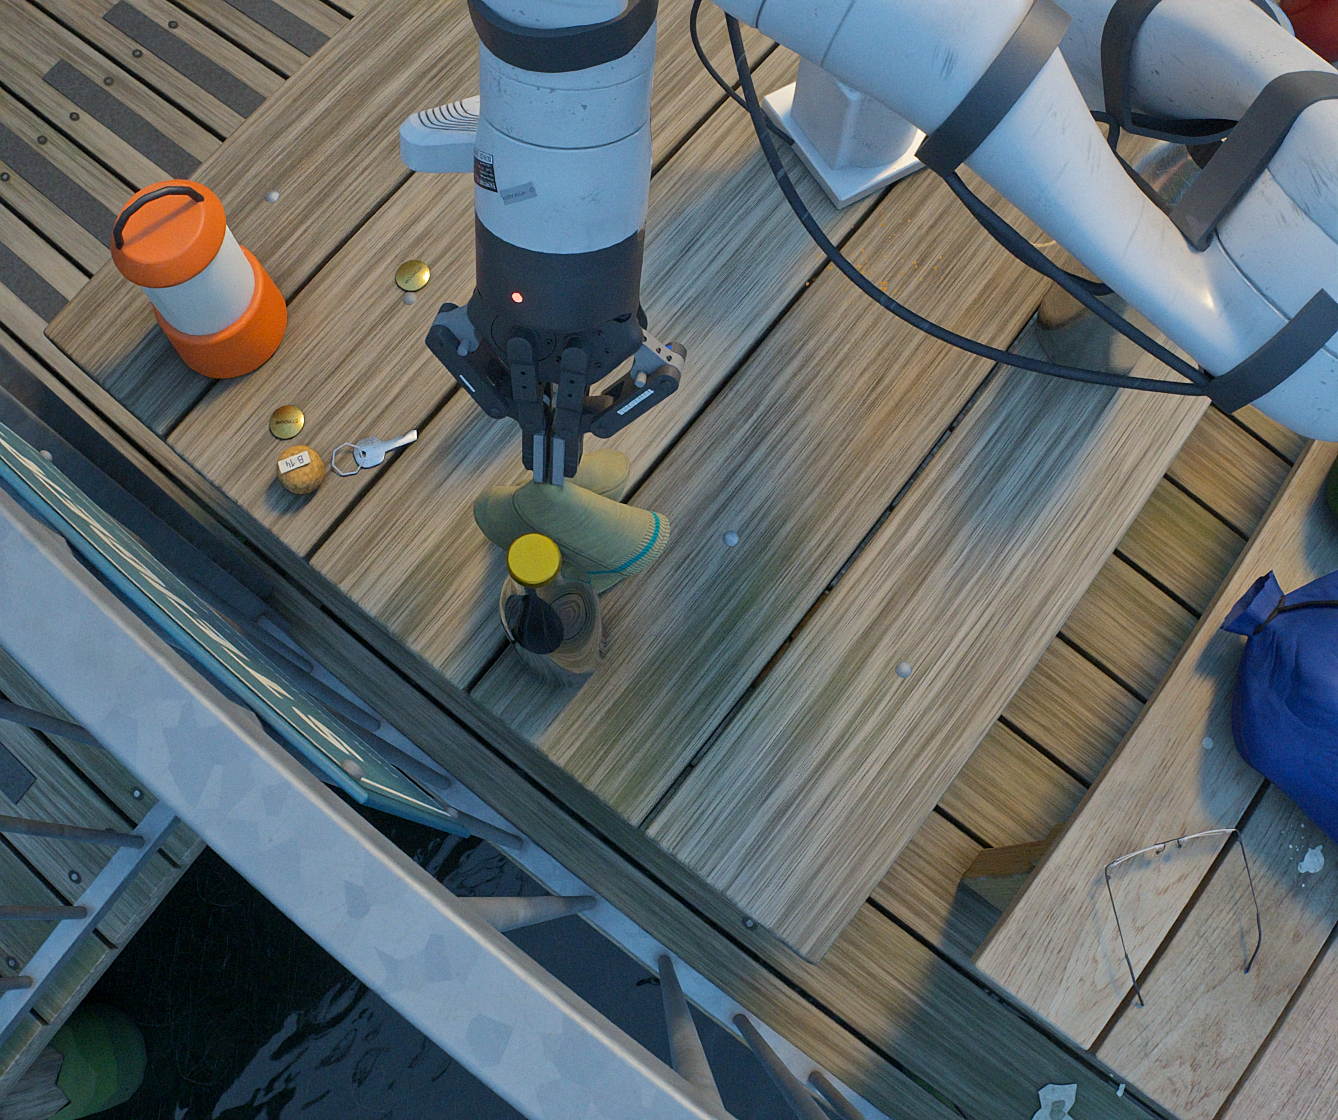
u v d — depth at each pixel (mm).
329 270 939
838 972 1527
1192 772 1146
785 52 995
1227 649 1177
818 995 1520
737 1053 2483
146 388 914
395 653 1625
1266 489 1696
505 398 630
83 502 683
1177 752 1151
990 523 893
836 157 929
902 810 841
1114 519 895
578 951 2534
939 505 896
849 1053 1502
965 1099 1486
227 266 813
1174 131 522
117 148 1820
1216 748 1152
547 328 550
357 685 1614
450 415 910
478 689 859
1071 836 1130
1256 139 403
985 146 407
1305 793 1050
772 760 849
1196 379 425
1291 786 1056
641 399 607
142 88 1849
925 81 399
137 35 1874
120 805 1569
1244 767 1147
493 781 1585
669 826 837
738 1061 2479
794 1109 804
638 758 849
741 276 941
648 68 478
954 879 1558
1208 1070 1074
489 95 480
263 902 2548
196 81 1848
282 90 983
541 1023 309
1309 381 399
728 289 938
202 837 321
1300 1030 1082
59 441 948
